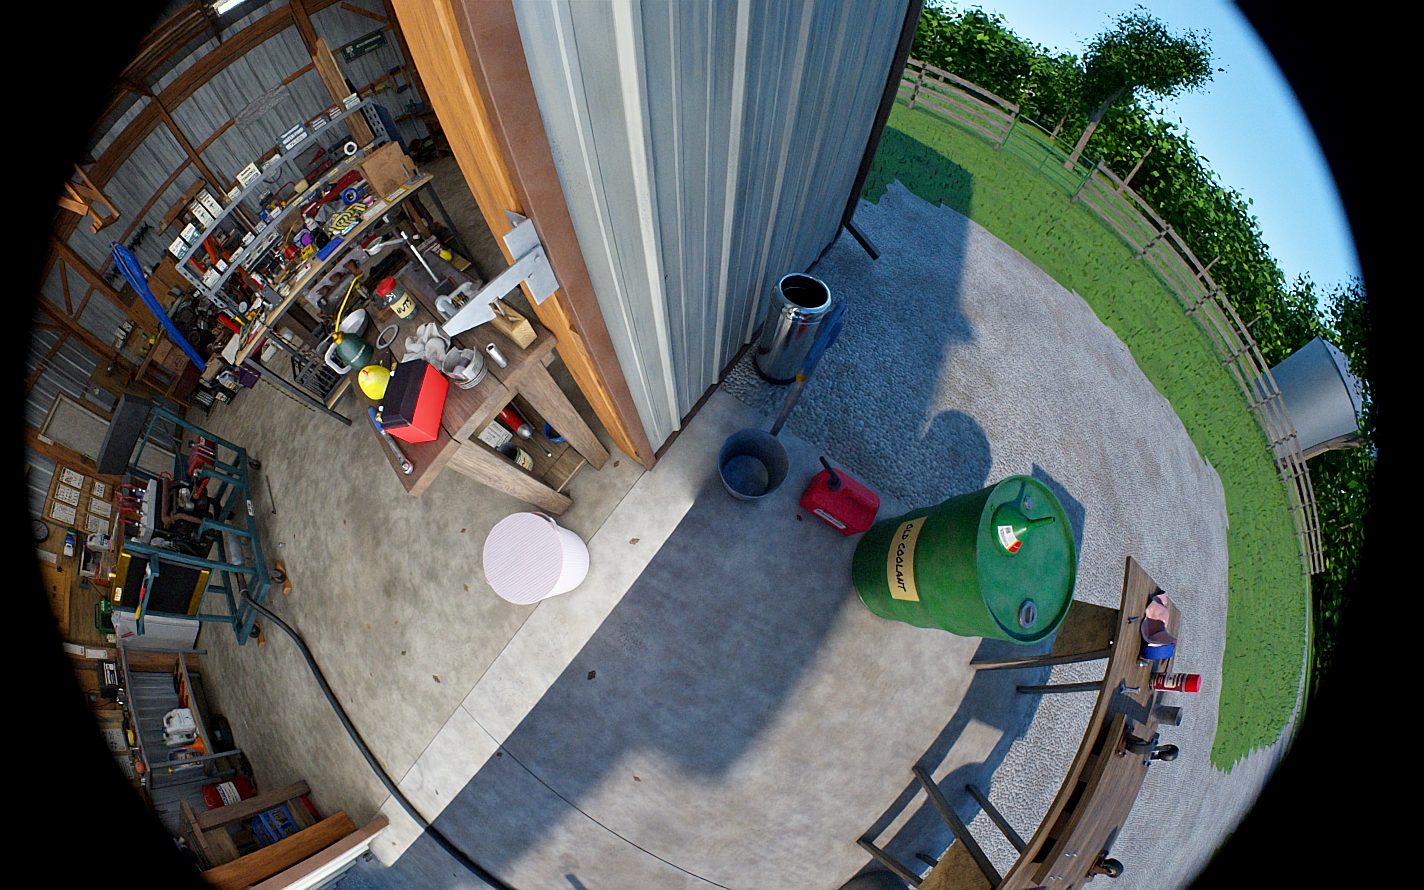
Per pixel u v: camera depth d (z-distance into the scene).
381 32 1.641
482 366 0.624
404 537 1.245
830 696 1.014
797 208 1.175
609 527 1.324
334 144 2.236
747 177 0.737
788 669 1.075
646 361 0.889
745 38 0.375
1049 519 0.496
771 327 1.336
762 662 1.091
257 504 1.196
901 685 1.007
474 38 0.144
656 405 1.129
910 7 0.668
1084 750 0.283
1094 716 0.328
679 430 1.466
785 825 0.744
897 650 1.079
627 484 1.406
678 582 1.233
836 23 0.514
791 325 1.238
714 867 0.643
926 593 0.758
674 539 1.308
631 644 1.120
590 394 0.955
